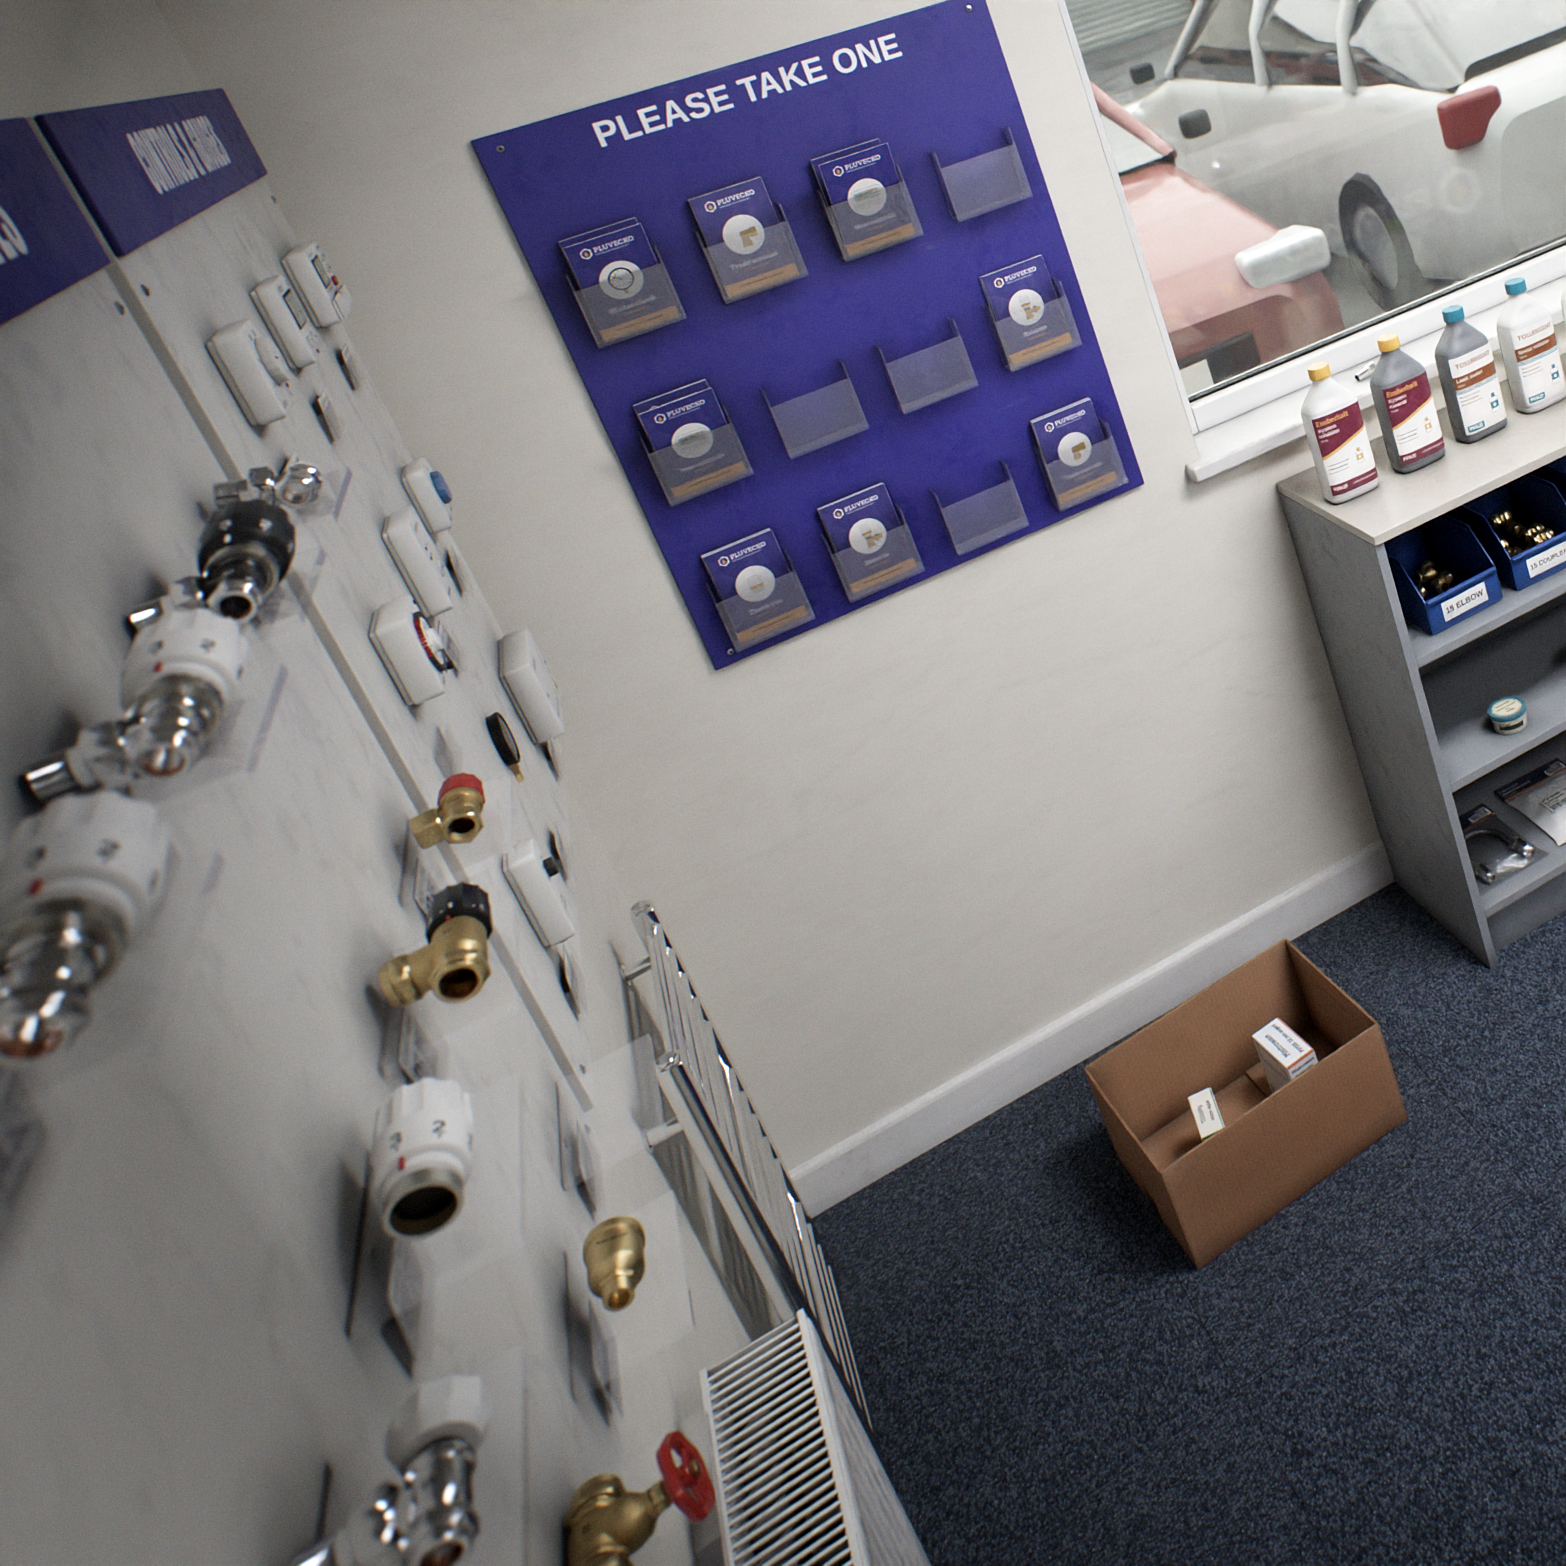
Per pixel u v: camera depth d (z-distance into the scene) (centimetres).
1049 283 255.0
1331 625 287.3
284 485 114.7
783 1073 265.7
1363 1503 202.5
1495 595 272.7
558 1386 109.0
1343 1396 216.4
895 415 249.1
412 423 219.8
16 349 95.2
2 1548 51.8
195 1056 77.4
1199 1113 255.5
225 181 173.9
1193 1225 238.8
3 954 55.6
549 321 224.7
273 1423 70.3
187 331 133.5
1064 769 277.3
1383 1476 205.0
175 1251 68.3
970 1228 260.7
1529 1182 240.3
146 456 109.0
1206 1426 217.6
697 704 245.8
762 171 232.3
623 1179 162.5
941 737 265.5
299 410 161.4
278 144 206.1
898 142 240.2
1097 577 272.2
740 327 235.6
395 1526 66.4
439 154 214.3
